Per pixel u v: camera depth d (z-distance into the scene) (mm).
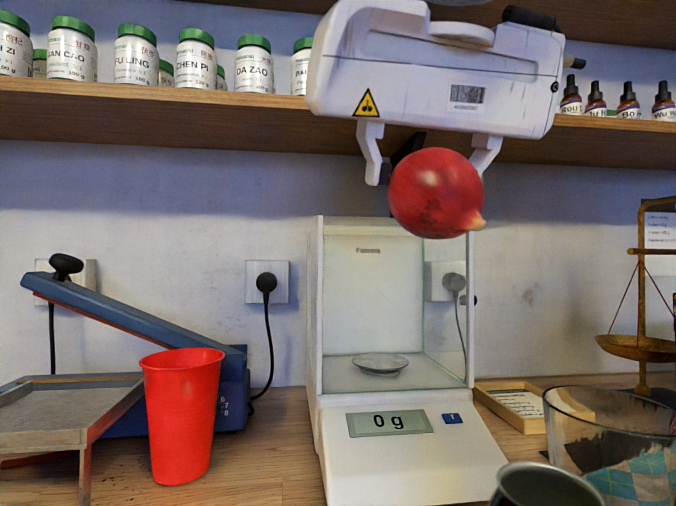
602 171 837
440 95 260
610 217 838
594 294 828
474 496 372
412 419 439
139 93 492
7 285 662
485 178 796
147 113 541
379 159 273
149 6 706
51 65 512
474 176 257
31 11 677
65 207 678
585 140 650
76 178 682
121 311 521
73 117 558
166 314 699
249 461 455
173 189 706
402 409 454
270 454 472
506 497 213
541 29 279
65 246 677
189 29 544
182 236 706
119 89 489
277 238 731
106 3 695
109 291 686
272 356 668
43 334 669
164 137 648
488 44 253
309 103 253
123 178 693
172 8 712
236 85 560
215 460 457
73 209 680
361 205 757
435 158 257
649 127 602
